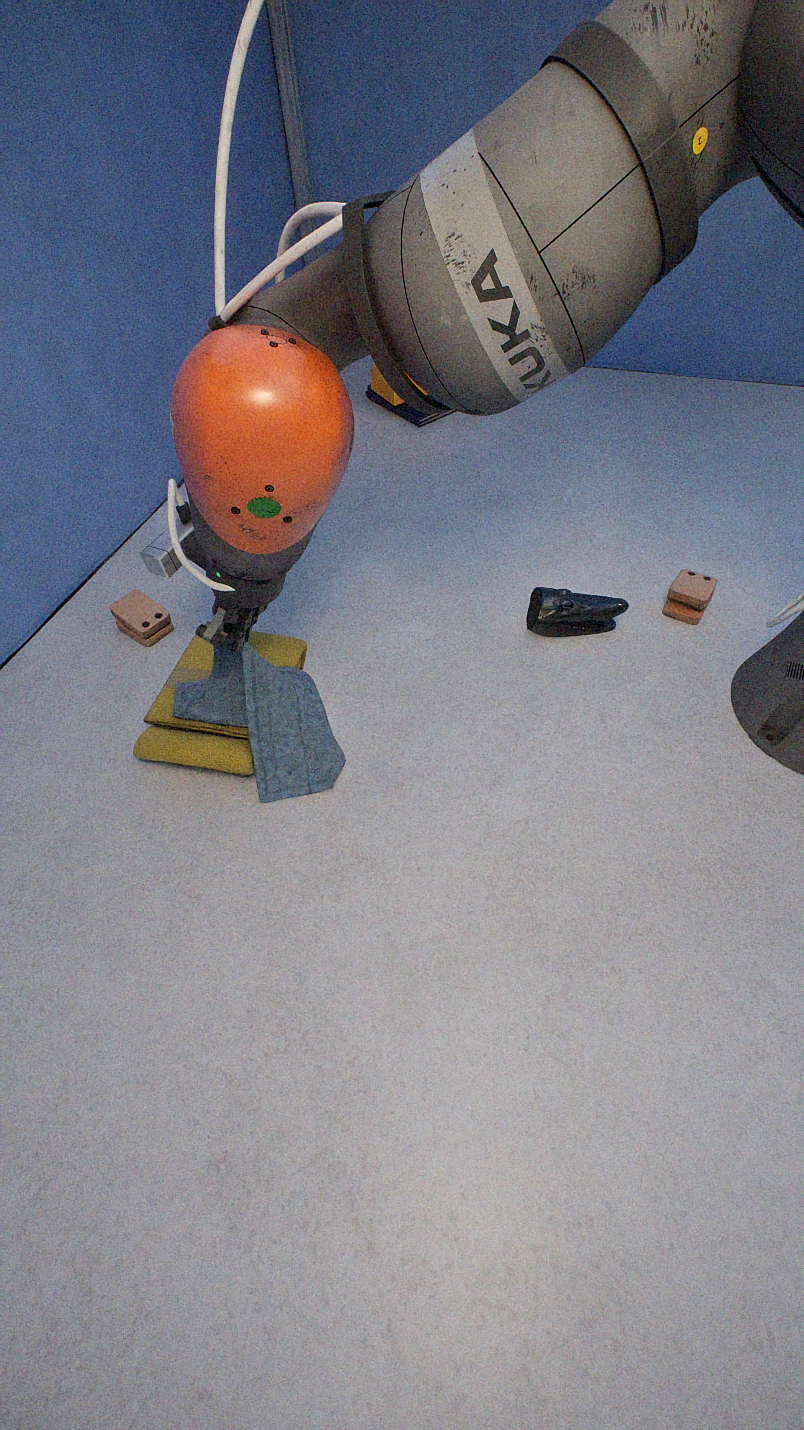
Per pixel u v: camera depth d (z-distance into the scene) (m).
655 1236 0.507
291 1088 0.583
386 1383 0.462
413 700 0.872
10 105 0.786
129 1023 0.625
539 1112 0.563
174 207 1.083
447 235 0.323
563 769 0.790
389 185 1.357
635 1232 0.509
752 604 0.963
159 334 1.112
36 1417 0.459
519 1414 0.449
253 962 0.657
